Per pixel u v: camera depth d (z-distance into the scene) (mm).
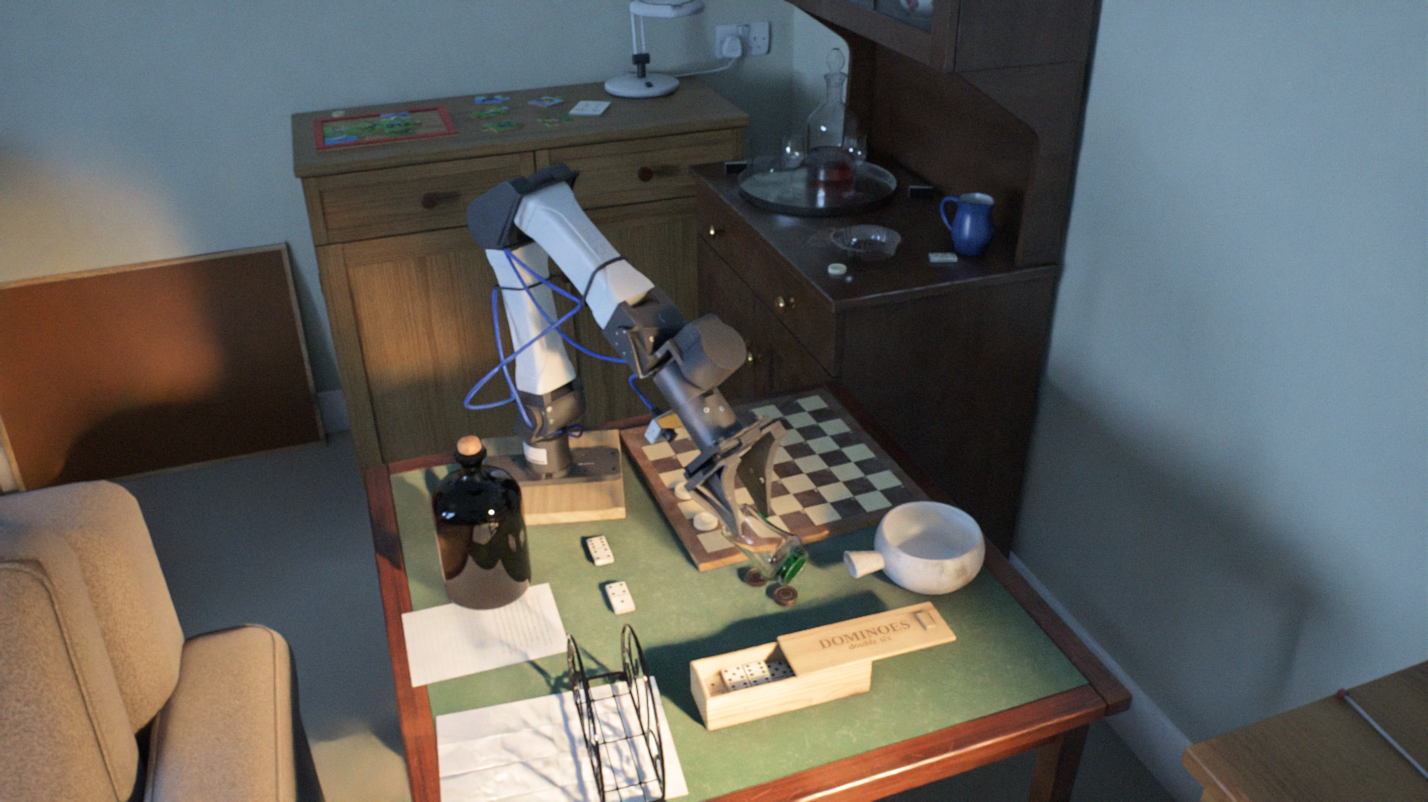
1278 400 1553
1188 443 1750
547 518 1460
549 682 1212
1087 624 2108
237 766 1197
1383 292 1354
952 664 1232
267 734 1252
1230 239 1586
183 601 2384
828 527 1436
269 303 2759
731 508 1244
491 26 2651
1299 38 1405
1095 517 2025
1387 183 1320
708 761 1114
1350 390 1429
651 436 1336
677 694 1196
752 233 2135
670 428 1335
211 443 2834
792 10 2893
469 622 1297
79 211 2523
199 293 2692
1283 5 1419
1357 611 1478
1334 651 1529
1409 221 1301
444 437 2641
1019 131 1984
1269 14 1443
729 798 1073
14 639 1083
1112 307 1873
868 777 1095
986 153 2099
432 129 2420
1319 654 1557
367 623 2324
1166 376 1772
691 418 1242
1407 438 1357
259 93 2541
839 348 1893
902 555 1304
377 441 2577
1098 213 1863
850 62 2441
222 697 1286
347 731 2061
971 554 1303
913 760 1112
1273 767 1045
